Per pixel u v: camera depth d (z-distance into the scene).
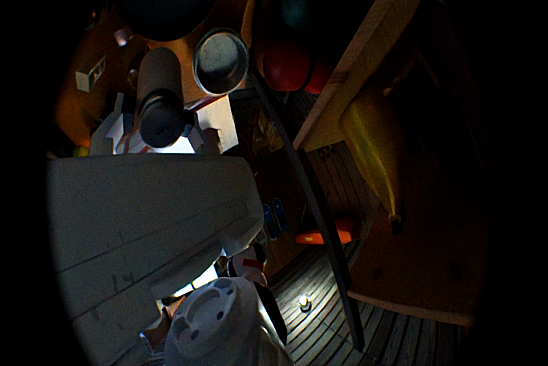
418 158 0.347
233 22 0.172
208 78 0.263
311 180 0.266
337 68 0.113
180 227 0.050
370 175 0.187
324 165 1.520
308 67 0.286
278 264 1.983
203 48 0.182
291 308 0.929
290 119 1.876
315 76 0.321
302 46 0.237
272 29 0.240
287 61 0.252
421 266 0.082
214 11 0.124
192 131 0.082
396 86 0.168
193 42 0.160
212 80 0.277
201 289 0.072
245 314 0.052
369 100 0.145
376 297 0.134
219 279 0.084
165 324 0.859
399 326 0.187
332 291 0.826
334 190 1.468
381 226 0.304
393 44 0.054
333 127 0.261
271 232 2.058
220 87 0.293
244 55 0.234
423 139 0.324
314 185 0.265
